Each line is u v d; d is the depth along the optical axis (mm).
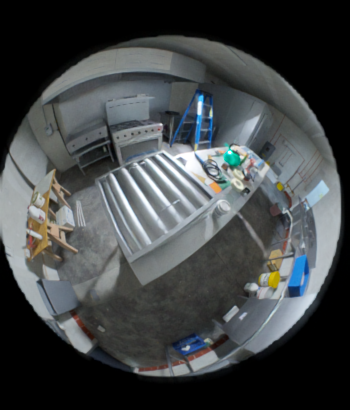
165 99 2008
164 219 443
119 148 1457
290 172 2140
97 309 706
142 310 864
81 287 823
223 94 1481
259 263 1297
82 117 1215
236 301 956
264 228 1698
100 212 1487
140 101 1304
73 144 1131
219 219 641
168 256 497
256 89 851
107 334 453
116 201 427
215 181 816
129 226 380
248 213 1840
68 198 1508
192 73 792
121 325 649
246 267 1268
